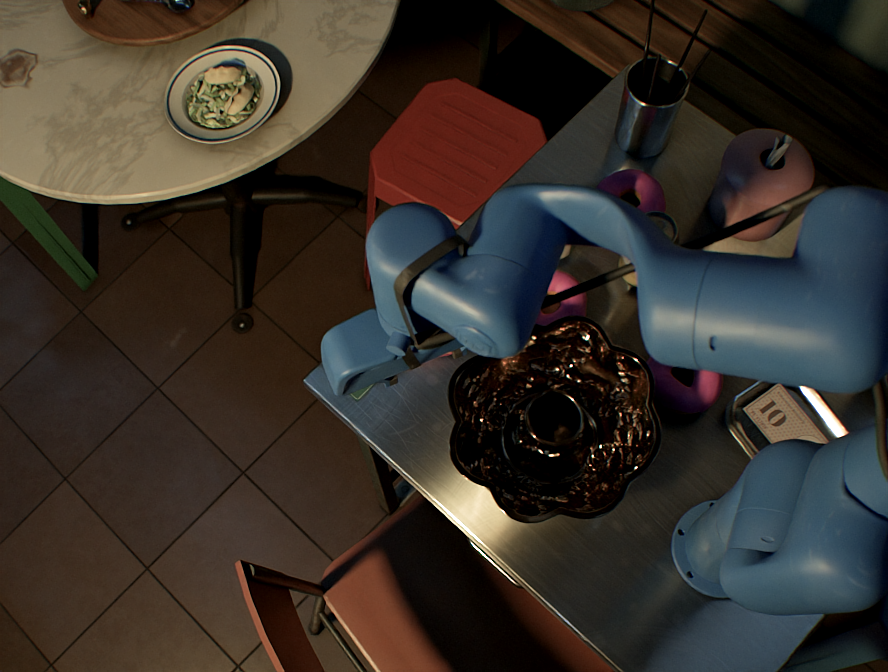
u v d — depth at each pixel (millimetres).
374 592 1474
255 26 1461
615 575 1140
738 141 1168
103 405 2126
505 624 1434
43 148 1443
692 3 1728
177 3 1436
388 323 810
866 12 1559
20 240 2292
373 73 2305
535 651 1416
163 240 2236
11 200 1892
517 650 1420
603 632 1121
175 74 1425
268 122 1401
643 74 1216
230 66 1429
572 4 1738
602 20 1753
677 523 1148
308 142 2267
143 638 1956
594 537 1157
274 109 1407
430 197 1667
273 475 2025
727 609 1110
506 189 724
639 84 1235
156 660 1938
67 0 1473
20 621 2000
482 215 730
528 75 2248
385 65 2308
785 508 831
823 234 570
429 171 1683
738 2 1717
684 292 601
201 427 2079
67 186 1414
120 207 2281
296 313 2132
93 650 1961
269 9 1469
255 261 2186
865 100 1623
